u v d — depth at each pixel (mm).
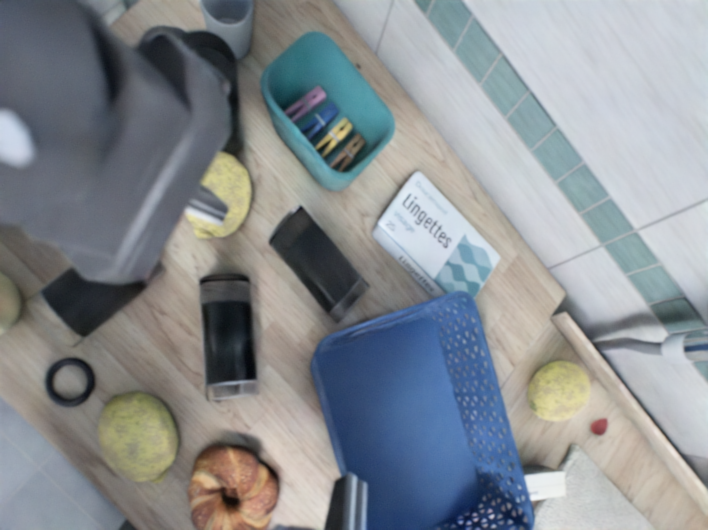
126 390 470
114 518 1238
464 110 536
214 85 200
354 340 525
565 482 593
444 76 522
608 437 630
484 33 445
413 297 566
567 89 422
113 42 155
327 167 476
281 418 511
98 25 157
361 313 546
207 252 504
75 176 156
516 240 614
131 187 187
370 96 501
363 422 530
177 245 495
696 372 550
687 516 657
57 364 448
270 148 532
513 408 592
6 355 444
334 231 545
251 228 519
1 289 404
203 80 192
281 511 503
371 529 522
